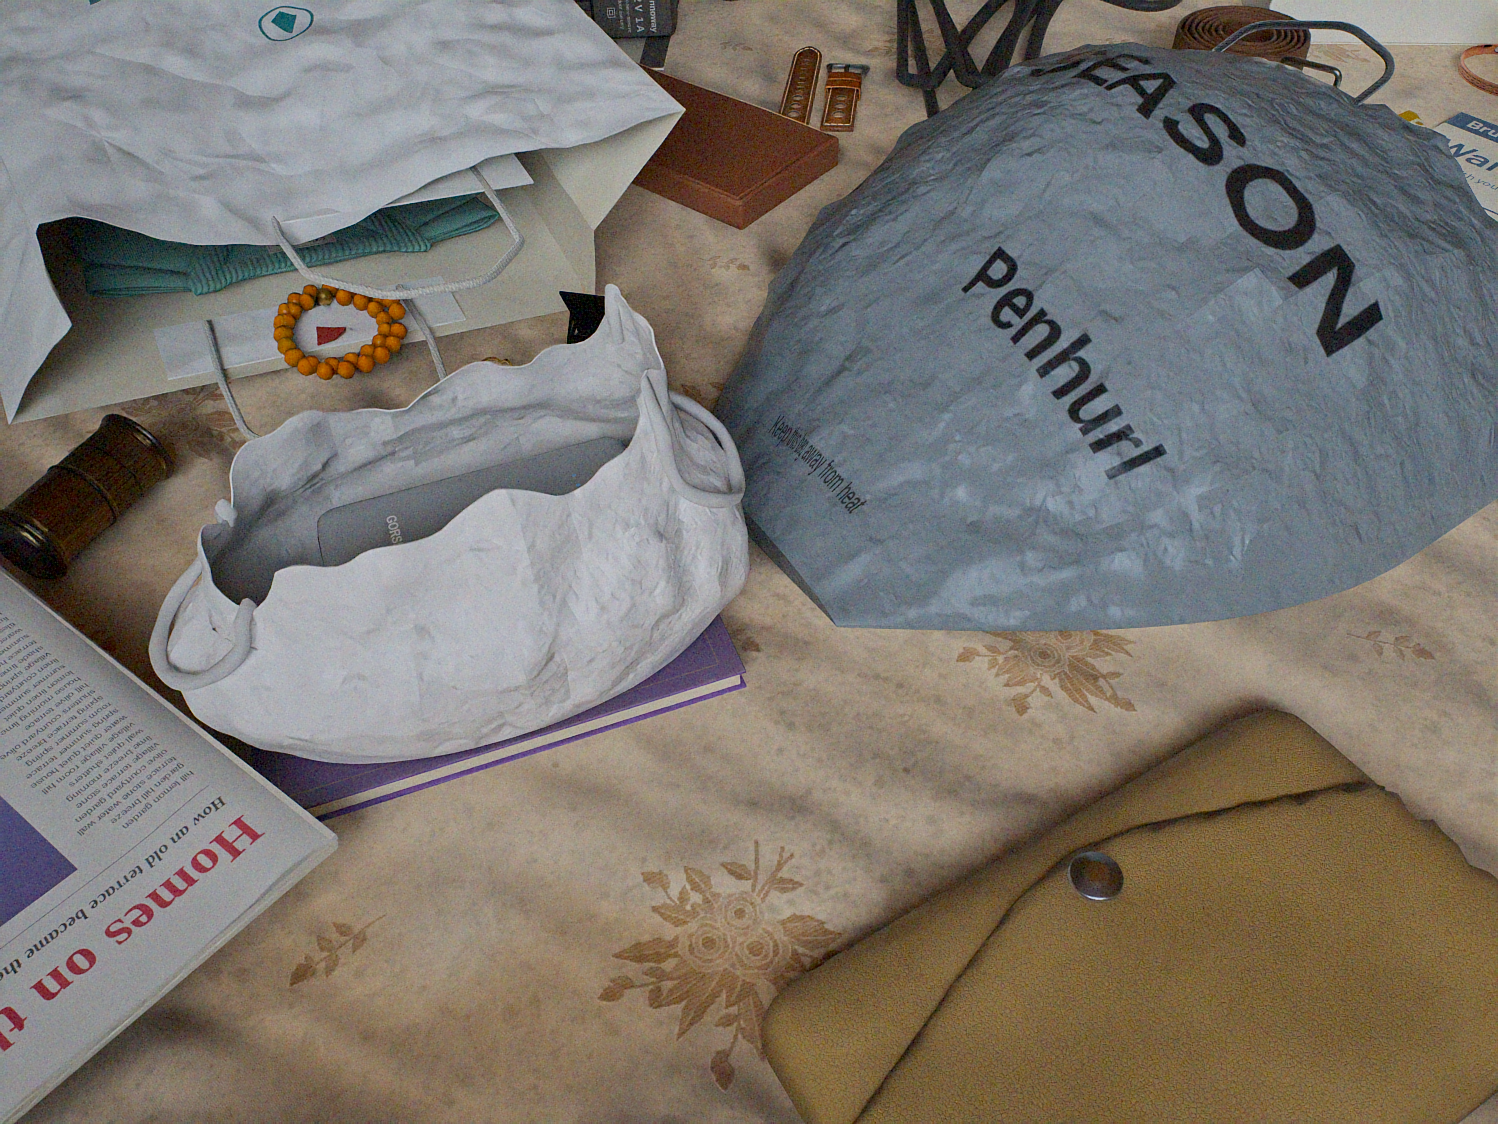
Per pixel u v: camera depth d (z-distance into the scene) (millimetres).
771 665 503
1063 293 519
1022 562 506
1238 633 508
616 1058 396
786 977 413
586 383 488
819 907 430
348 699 427
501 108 610
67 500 533
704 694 492
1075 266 521
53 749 440
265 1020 407
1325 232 525
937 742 476
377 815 460
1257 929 387
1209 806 423
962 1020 371
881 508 522
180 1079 395
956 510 516
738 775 468
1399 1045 362
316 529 513
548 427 525
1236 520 504
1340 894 393
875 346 542
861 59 872
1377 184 556
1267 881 399
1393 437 524
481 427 509
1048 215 532
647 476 438
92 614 532
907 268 552
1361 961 379
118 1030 373
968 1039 367
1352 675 492
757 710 488
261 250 666
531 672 431
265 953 424
